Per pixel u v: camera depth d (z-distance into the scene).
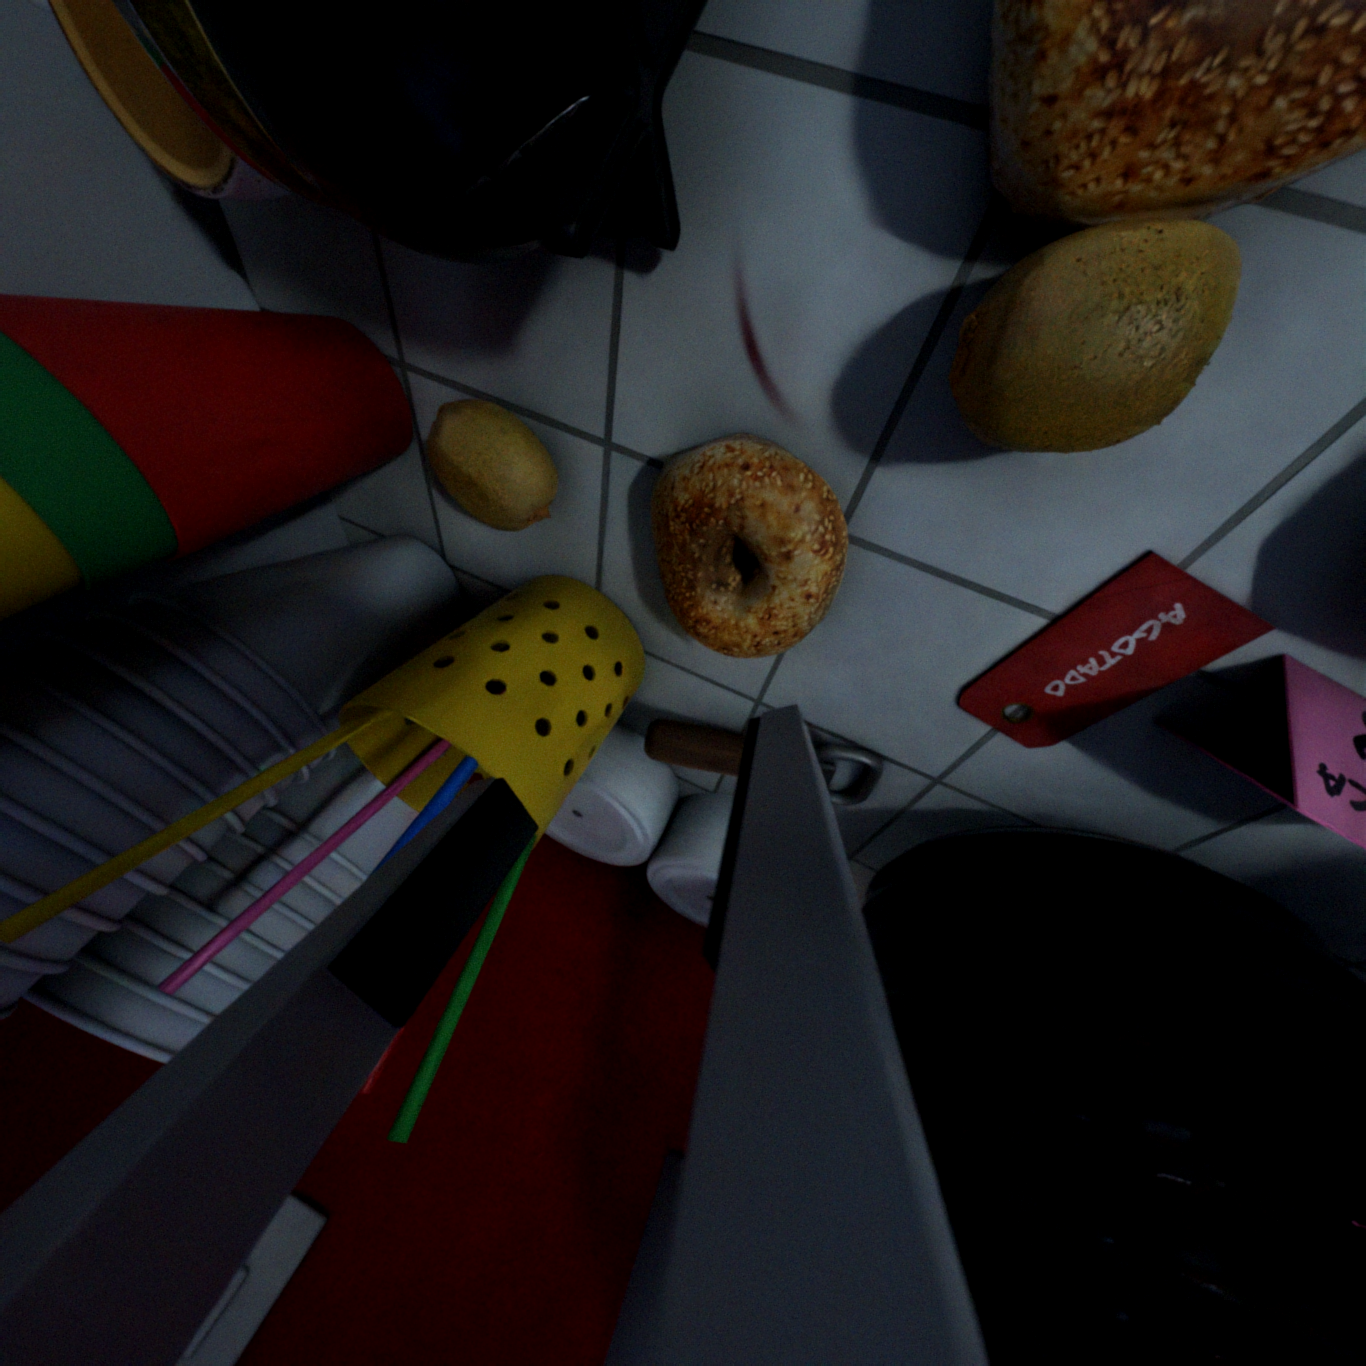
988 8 0.103
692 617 0.204
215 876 0.223
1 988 0.146
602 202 0.103
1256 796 0.193
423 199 0.105
